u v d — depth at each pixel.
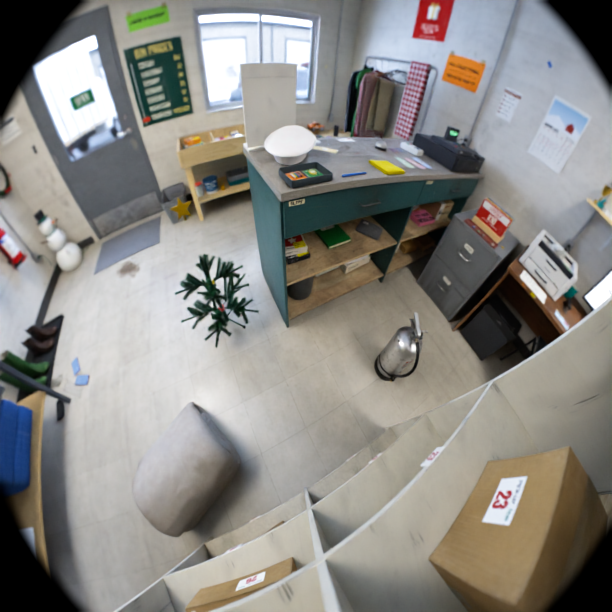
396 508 0.290
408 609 0.187
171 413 1.071
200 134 1.890
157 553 0.637
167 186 2.093
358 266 1.745
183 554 0.670
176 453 0.729
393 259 1.861
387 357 1.168
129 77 1.112
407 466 0.631
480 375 1.369
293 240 1.254
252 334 1.431
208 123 1.877
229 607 0.182
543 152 0.878
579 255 0.865
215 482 0.747
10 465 0.362
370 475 0.615
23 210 1.003
